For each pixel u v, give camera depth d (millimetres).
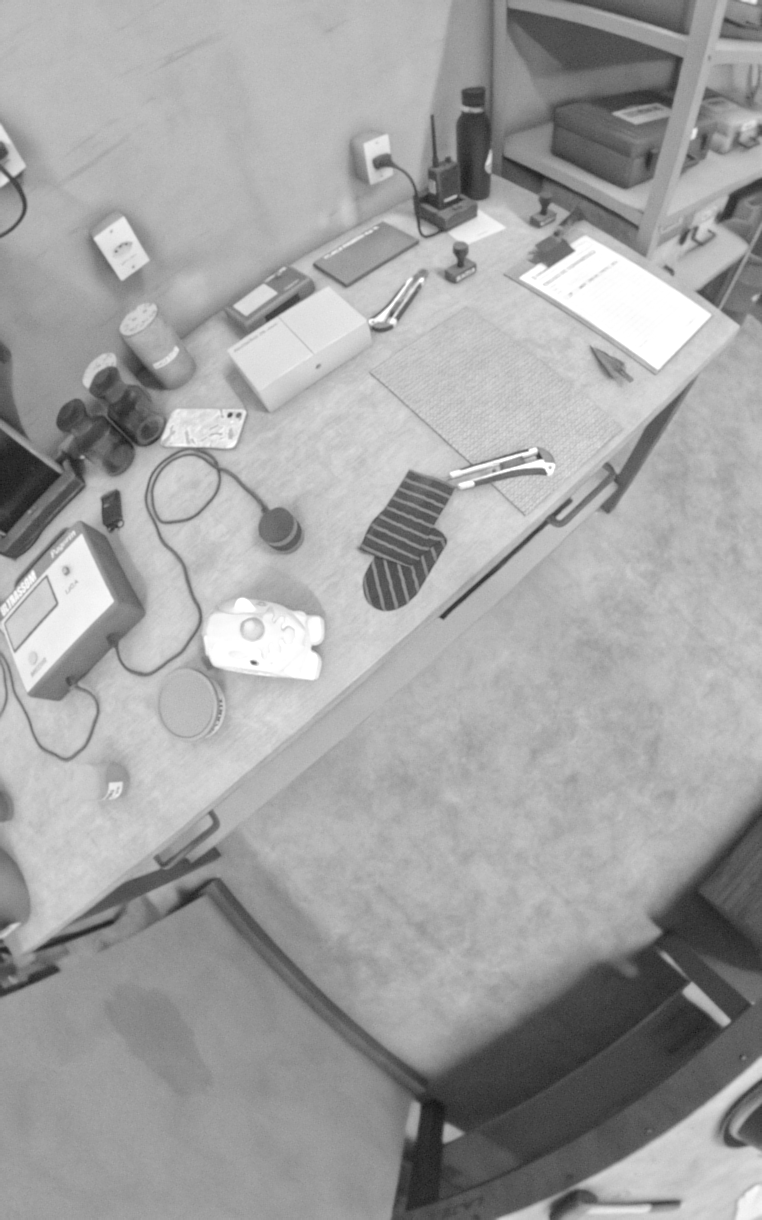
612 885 1193
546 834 1260
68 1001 483
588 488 1400
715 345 751
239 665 514
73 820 538
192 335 810
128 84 383
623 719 1355
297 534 636
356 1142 601
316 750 1199
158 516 684
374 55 577
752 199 1675
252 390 753
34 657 542
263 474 700
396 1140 671
